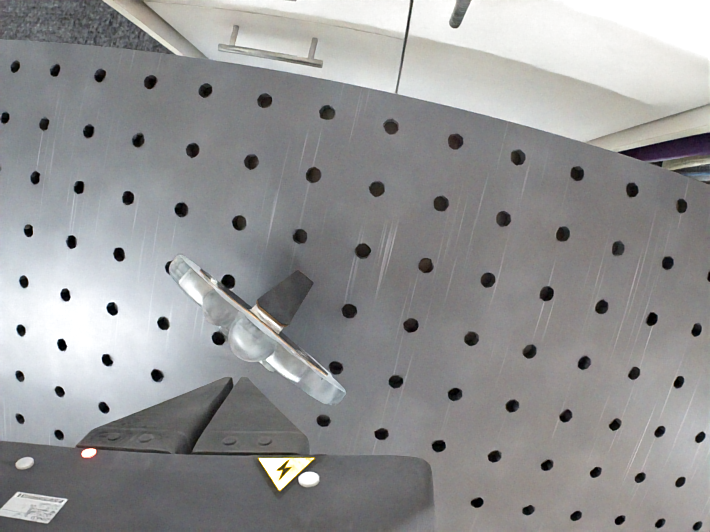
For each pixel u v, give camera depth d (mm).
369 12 492
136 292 358
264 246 345
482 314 340
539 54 486
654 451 345
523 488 357
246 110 333
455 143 337
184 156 341
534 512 359
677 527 353
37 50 337
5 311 371
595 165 320
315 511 98
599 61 452
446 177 329
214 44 738
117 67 335
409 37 541
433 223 334
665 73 420
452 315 342
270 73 328
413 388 352
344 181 335
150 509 97
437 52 570
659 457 346
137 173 345
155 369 375
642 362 336
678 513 351
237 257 348
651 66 417
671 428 341
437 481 361
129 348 365
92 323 364
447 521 366
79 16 1053
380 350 349
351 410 358
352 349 351
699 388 335
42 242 359
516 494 358
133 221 350
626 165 318
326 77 823
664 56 385
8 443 120
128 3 549
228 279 363
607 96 547
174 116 337
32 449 118
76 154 347
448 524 366
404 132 327
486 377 347
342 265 343
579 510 357
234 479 110
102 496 100
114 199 349
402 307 344
